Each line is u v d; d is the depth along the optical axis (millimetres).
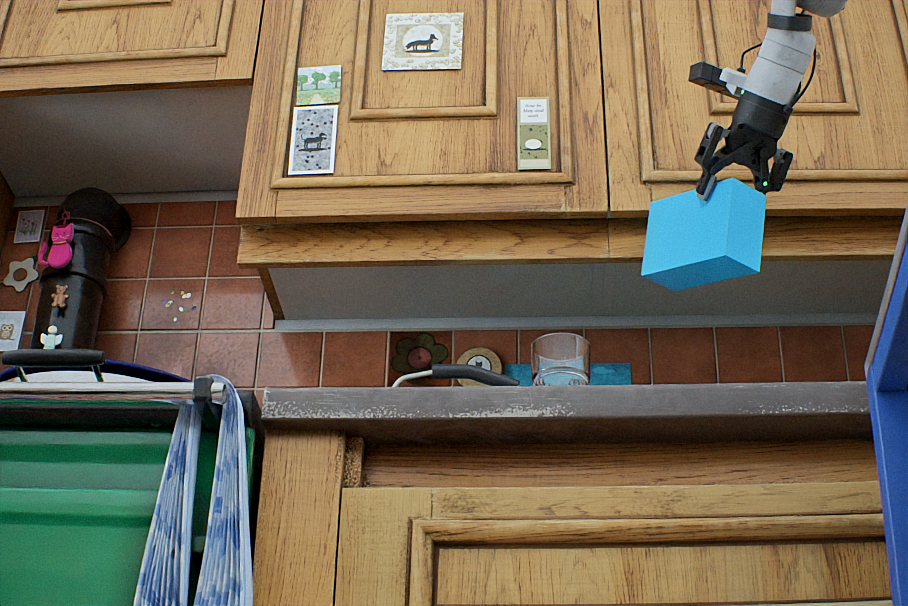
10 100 2252
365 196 2020
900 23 2111
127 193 2498
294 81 2145
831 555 1389
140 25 2243
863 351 2201
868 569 1377
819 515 1402
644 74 2091
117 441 1491
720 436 1491
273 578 1419
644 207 1971
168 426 1489
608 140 2039
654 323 2270
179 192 2489
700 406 1455
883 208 1940
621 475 1493
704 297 2220
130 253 2418
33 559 1390
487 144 2053
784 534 1397
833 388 1453
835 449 1487
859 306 2229
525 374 2229
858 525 1391
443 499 1451
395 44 2167
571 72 2113
